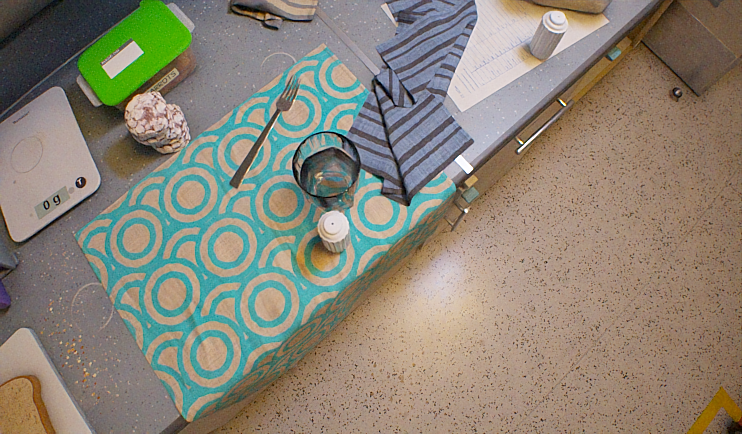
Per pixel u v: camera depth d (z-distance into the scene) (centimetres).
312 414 140.2
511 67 70.0
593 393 140.1
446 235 156.0
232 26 73.3
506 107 68.1
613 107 169.5
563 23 63.0
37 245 63.1
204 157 66.4
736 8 134.2
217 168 65.9
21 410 53.9
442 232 156.3
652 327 145.5
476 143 66.5
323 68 70.5
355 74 70.2
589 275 151.1
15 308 60.4
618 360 142.8
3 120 69.4
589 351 143.9
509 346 145.1
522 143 81.8
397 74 68.4
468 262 153.2
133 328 59.4
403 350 145.3
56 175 64.3
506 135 66.8
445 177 64.6
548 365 143.0
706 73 160.2
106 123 68.6
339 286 60.7
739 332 143.9
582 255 153.2
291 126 67.6
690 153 163.6
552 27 63.4
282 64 71.0
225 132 67.5
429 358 144.5
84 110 69.4
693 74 165.5
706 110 168.9
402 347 145.6
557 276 151.3
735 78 173.4
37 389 55.4
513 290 150.2
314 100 68.9
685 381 140.0
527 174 162.0
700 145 164.5
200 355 58.4
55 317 60.1
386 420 139.3
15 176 64.5
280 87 69.6
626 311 147.3
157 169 66.0
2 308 57.8
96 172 64.3
